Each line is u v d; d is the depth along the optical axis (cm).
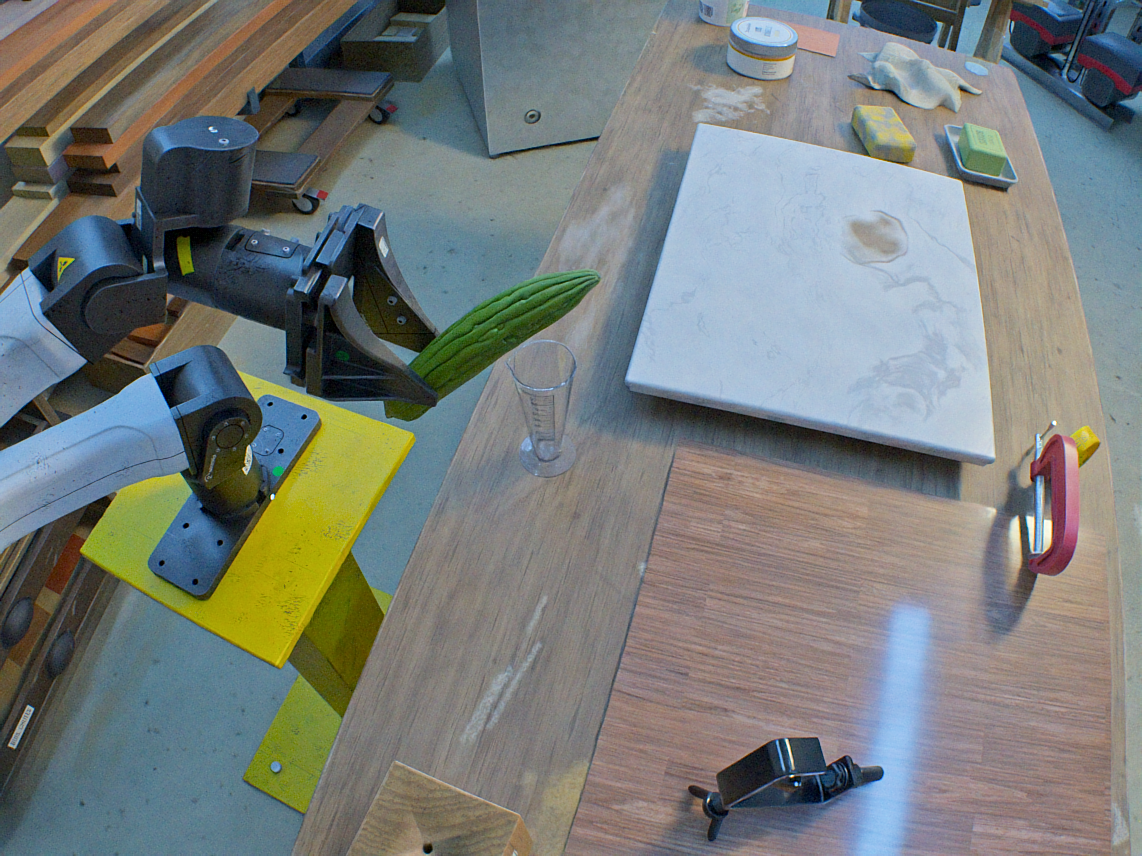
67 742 122.9
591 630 61.8
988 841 49.6
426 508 154.8
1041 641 59.2
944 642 59.8
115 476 52.1
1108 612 60.2
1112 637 59.0
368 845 39.3
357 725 57.0
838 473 69.8
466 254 197.7
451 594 63.6
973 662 58.6
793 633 61.0
